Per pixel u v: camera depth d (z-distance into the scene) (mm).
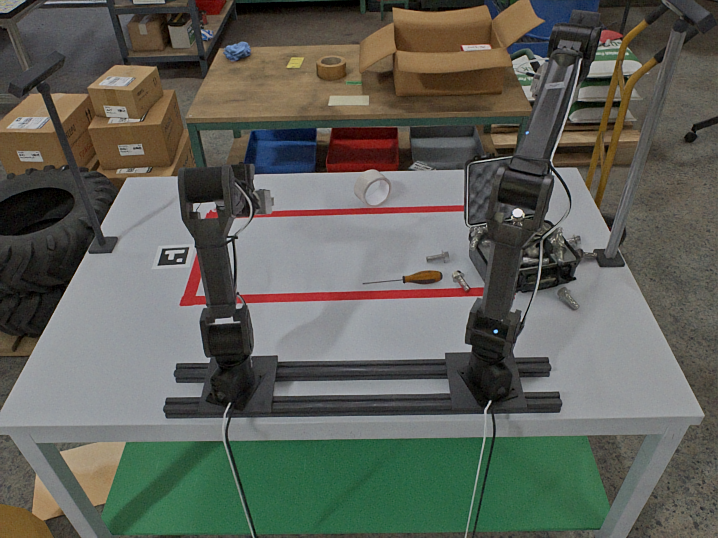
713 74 4149
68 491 1338
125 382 1230
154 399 1195
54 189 2480
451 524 1547
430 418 1144
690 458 1927
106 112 2517
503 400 1121
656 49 4513
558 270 1359
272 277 1465
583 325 1316
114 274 1490
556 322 1325
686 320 2388
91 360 1278
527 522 1545
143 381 1231
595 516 1552
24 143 2447
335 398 1148
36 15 5545
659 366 1223
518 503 1585
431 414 1147
